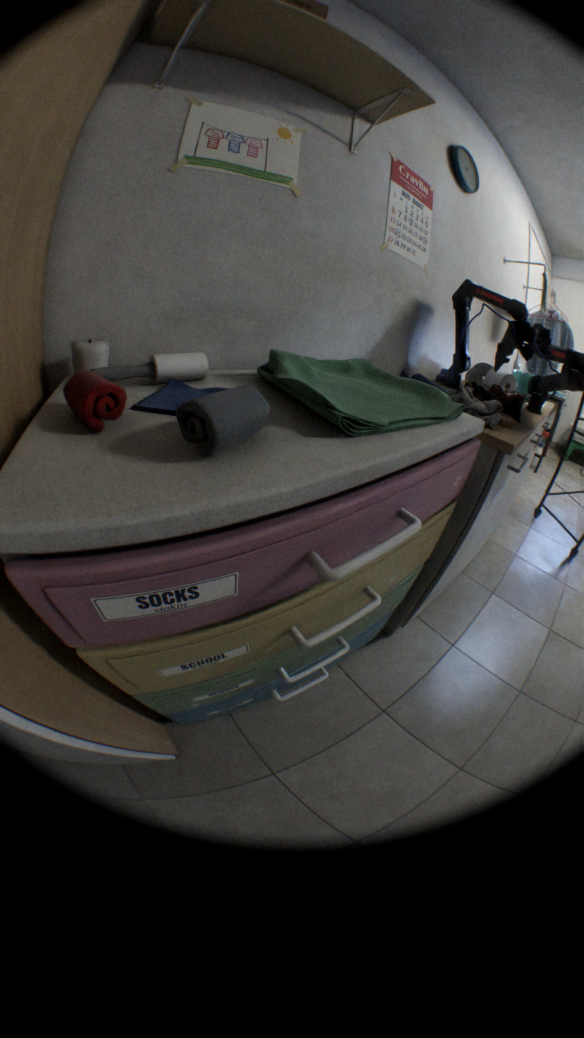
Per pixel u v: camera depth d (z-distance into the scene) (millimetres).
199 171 439
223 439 236
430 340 1066
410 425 383
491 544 1217
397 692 511
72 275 386
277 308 657
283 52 296
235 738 340
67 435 229
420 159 738
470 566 1076
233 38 230
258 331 651
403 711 432
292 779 208
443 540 618
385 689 530
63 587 122
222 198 491
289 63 342
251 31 210
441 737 292
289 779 208
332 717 439
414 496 348
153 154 371
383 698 495
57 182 262
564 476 1998
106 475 187
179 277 510
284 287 648
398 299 883
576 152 627
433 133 727
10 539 101
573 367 545
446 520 520
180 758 222
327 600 327
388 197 722
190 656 218
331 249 681
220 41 235
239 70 341
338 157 586
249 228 550
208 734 336
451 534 599
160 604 172
